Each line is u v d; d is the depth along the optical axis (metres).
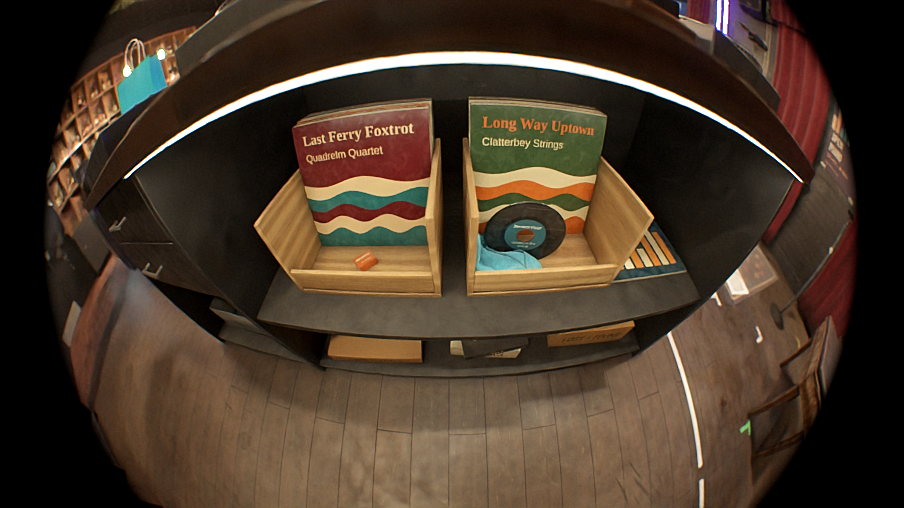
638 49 0.076
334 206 0.534
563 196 0.543
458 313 0.472
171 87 0.068
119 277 0.868
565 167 0.502
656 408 0.535
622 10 0.064
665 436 0.441
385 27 0.080
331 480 0.446
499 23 0.080
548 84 0.624
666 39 0.067
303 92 0.614
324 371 0.731
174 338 0.680
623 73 0.095
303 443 0.525
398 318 0.465
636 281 0.494
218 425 0.466
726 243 0.346
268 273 0.512
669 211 0.575
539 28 0.079
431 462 0.528
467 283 0.481
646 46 0.074
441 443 0.574
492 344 0.668
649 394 0.584
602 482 0.399
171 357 0.597
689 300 0.428
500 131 0.464
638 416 0.537
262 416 0.560
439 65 0.598
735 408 0.354
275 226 0.407
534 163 0.500
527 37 0.083
